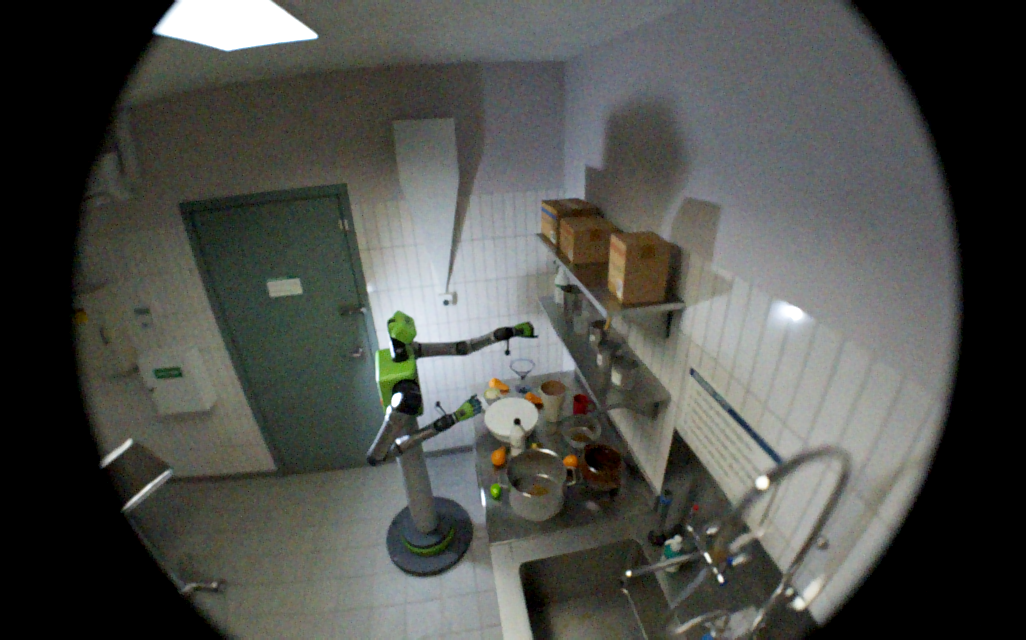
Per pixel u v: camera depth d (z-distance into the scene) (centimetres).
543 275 254.7
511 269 249.0
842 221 65.8
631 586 153.1
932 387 50.2
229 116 185.4
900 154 52.3
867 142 58.1
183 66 119.9
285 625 182.0
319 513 252.0
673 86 113.1
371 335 247.9
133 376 228.5
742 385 99.0
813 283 74.1
